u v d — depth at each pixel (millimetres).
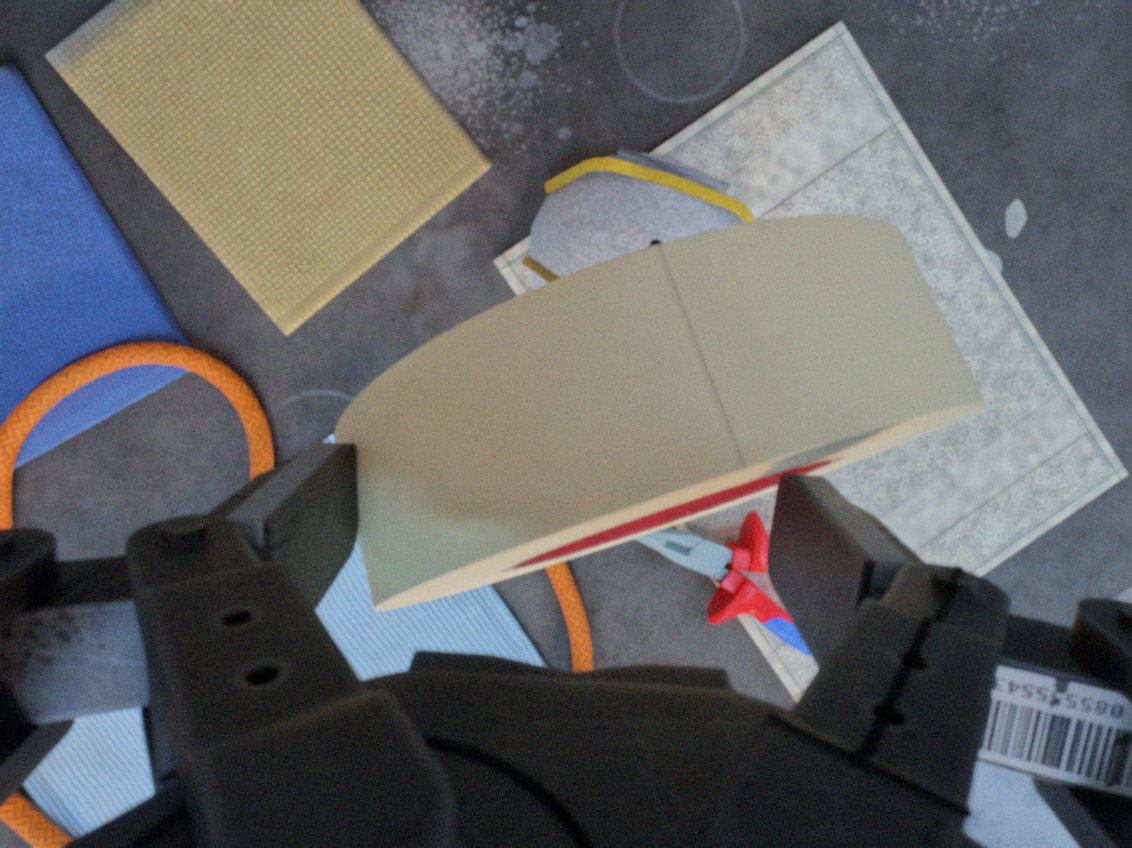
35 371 373
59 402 374
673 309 101
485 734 57
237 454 387
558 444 100
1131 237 411
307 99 377
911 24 398
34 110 369
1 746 76
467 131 386
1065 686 78
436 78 384
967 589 83
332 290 382
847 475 403
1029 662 80
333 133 378
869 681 57
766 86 390
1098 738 78
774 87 390
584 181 359
